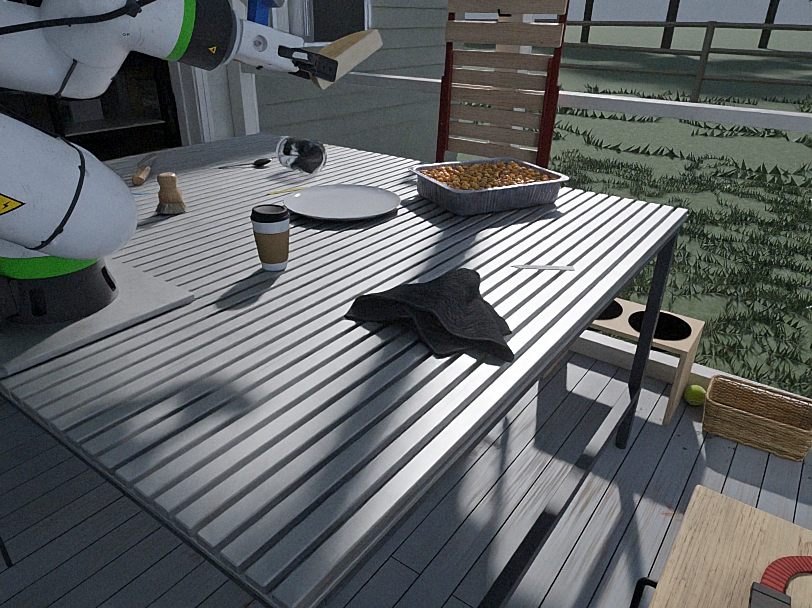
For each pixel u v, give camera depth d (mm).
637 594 732
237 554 488
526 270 1042
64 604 1222
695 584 579
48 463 1597
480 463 1629
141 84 5646
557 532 1416
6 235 610
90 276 836
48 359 749
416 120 4062
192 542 518
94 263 842
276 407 670
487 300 930
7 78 714
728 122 1622
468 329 811
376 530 525
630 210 1377
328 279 991
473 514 1462
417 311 833
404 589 1269
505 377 734
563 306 916
